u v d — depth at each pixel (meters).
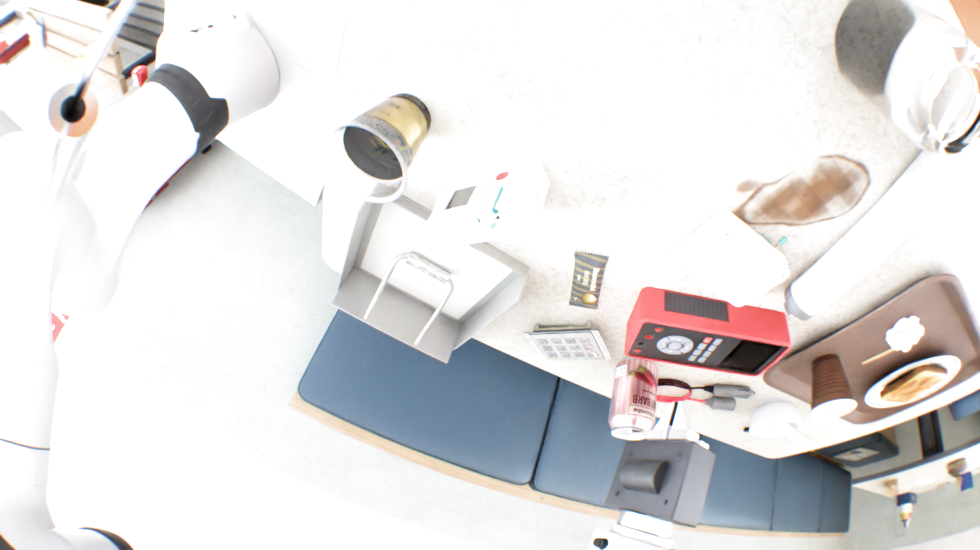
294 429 0.749
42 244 0.145
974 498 0.710
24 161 0.113
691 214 0.302
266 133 0.474
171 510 0.519
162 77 0.257
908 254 0.231
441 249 0.431
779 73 0.183
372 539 0.697
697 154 0.256
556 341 0.494
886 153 0.181
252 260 0.888
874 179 0.202
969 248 0.182
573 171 0.305
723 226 0.270
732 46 0.183
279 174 0.543
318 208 1.051
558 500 0.911
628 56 0.215
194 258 0.809
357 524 0.702
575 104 0.256
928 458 0.652
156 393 0.623
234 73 0.326
